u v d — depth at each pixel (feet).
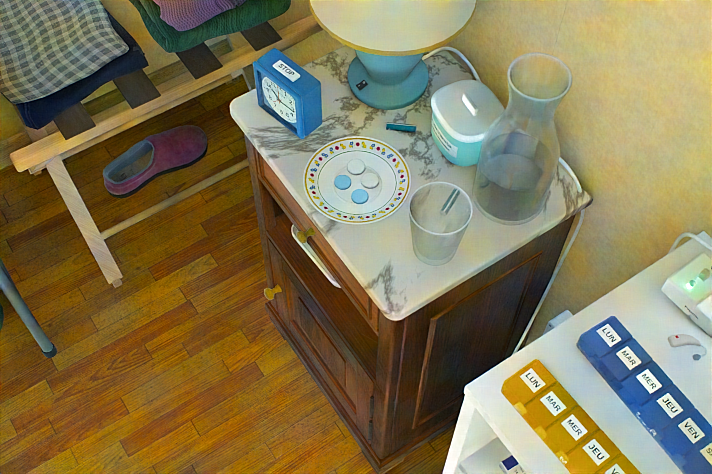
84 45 4.973
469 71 4.497
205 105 7.171
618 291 3.278
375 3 3.453
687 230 3.618
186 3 4.954
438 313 3.978
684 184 3.496
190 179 6.775
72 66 4.887
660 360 3.130
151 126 7.051
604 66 3.569
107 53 4.962
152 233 6.511
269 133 4.087
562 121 4.006
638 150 3.640
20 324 6.107
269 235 4.938
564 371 3.105
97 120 4.975
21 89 4.792
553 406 2.945
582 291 4.588
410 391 4.595
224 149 6.932
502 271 4.062
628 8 3.290
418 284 3.665
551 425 2.922
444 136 3.911
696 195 3.467
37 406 5.789
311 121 4.005
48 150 4.880
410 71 4.071
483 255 3.742
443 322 4.106
